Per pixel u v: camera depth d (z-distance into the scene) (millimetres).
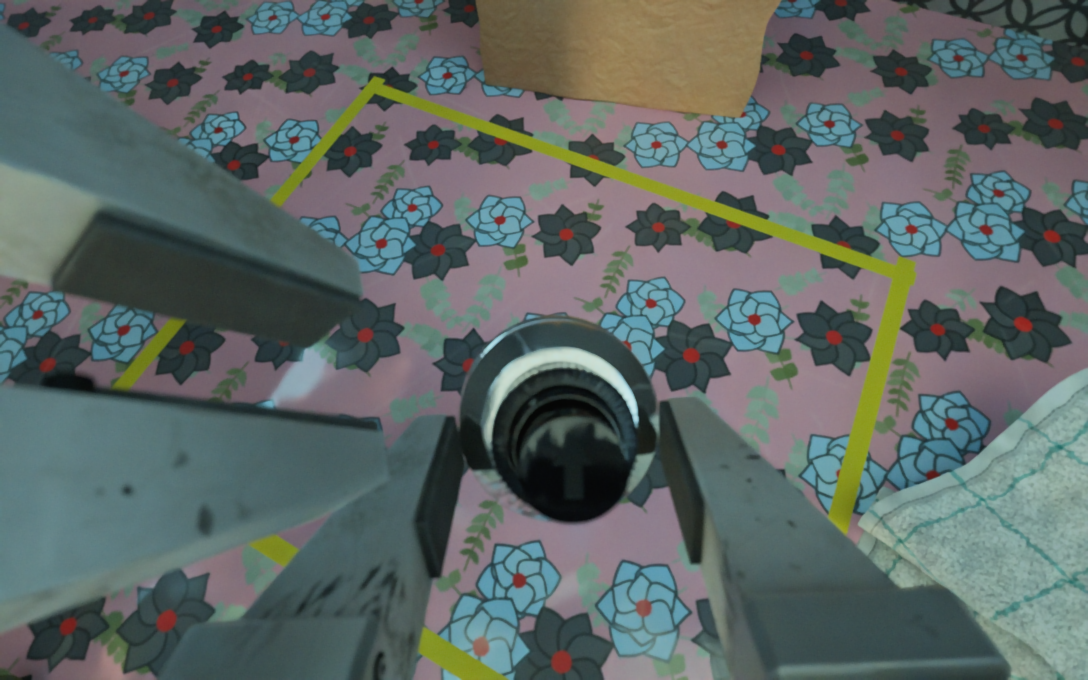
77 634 353
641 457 119
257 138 533
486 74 538
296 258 73
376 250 471
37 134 53
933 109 514
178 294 67
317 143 527
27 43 56
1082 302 424
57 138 54
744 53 457
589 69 504
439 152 516
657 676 331
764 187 483
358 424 69
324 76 566
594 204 483
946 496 316
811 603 67
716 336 424
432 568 97
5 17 630
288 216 75
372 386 418
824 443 386
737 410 398
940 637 61
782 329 424
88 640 351
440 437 113
